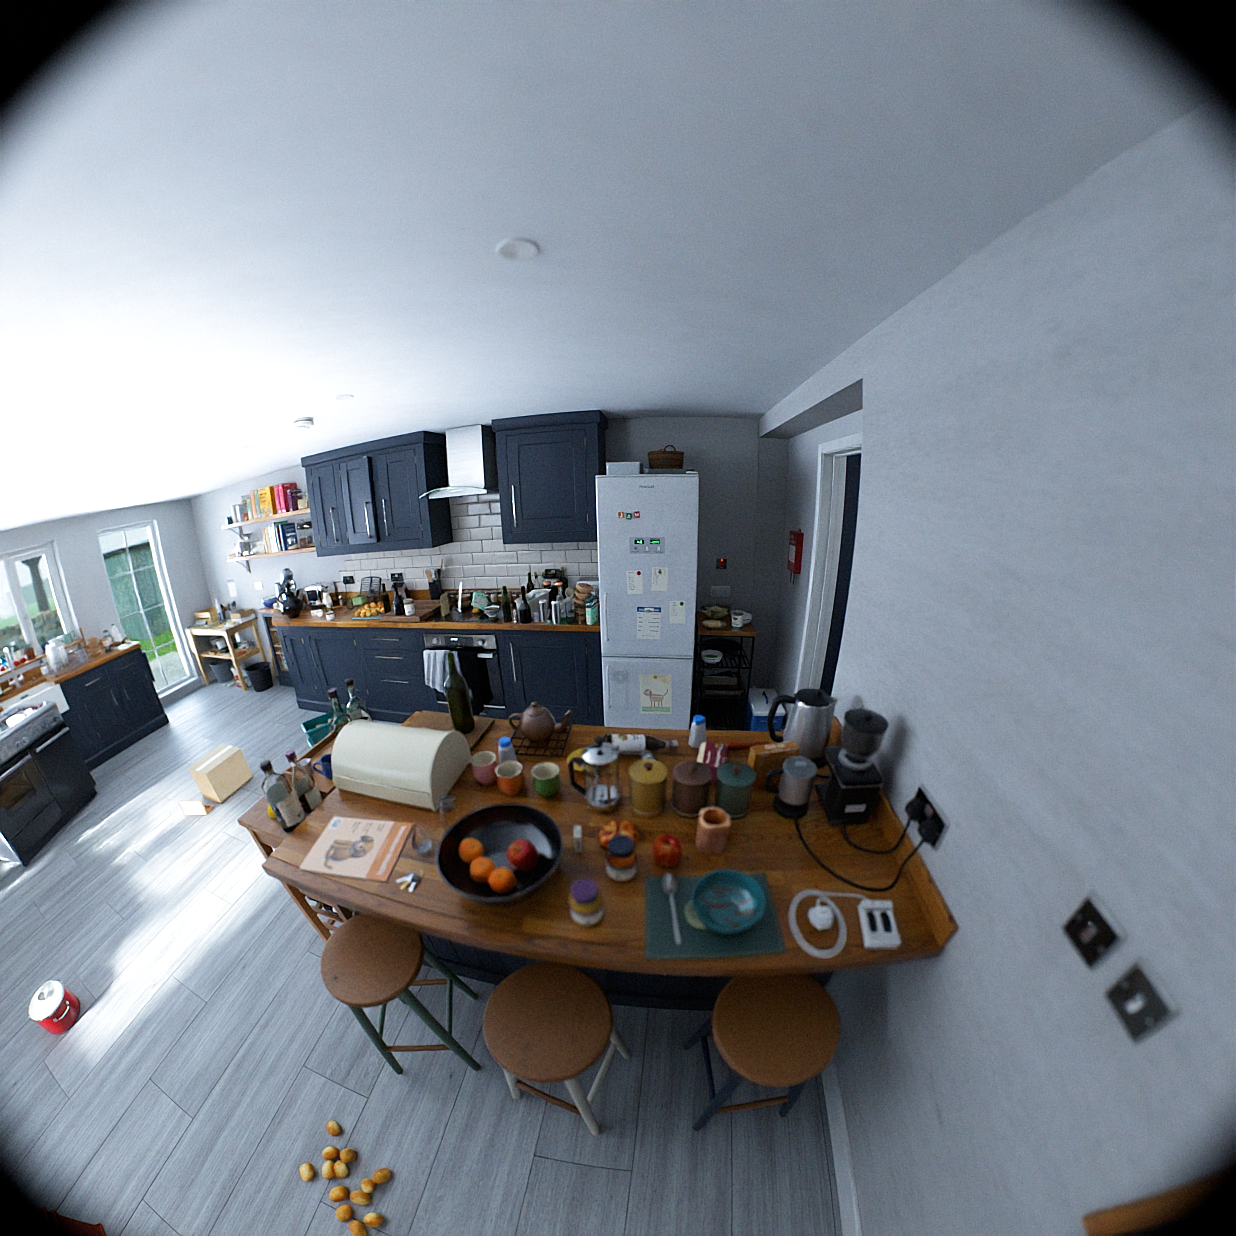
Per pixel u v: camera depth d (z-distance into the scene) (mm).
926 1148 373
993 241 403
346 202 389
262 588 3668
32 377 353
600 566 2459
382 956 845
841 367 1210
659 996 1183
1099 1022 216
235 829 1859
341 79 172
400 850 925
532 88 251
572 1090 665
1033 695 501
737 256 673
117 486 1707
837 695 1402
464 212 492
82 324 332
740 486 2826
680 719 2760
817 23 135
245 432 1598
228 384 958
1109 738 341
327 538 3007
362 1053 933
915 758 861
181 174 191
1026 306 393
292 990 1088
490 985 1288
